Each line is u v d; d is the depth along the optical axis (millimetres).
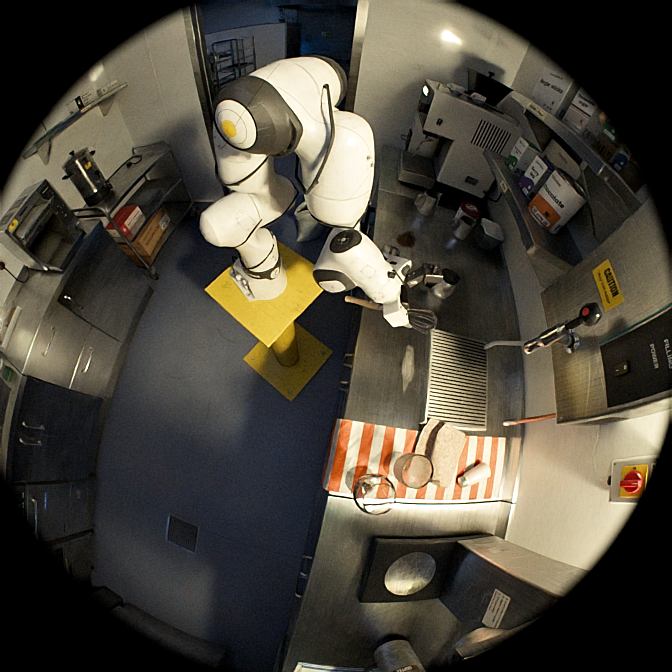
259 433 1464
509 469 615
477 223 1078
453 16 420
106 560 877
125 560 930
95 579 745
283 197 506
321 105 223
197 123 1279
